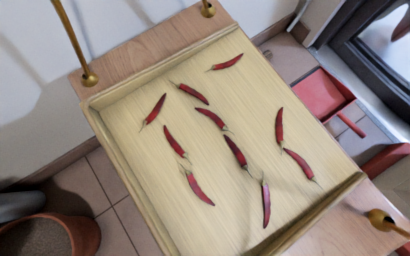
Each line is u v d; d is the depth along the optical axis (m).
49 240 0.646
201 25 0.495
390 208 0.401
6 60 0.427
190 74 0.459
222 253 0.375
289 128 0.431
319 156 0.418
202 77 0.458
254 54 0.472
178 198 0.397
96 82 0.455
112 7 0.451
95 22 0.456
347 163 0.415
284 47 1.055
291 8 0.956
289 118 0.436
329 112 0.970
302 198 0.398
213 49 0.474
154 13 0.528
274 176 0.408
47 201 0.873
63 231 0.651
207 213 0.391
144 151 0.418
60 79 0.525
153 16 0.534
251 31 0.909
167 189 0.400
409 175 0.725
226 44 0.478
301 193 0.401
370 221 0.394
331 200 0.378
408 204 0.692
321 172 0.410
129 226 0.851
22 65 0.447
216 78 0.457
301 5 0.940
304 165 0.406
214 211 0.392
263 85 0.454
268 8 0.836
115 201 0.874
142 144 0.421
